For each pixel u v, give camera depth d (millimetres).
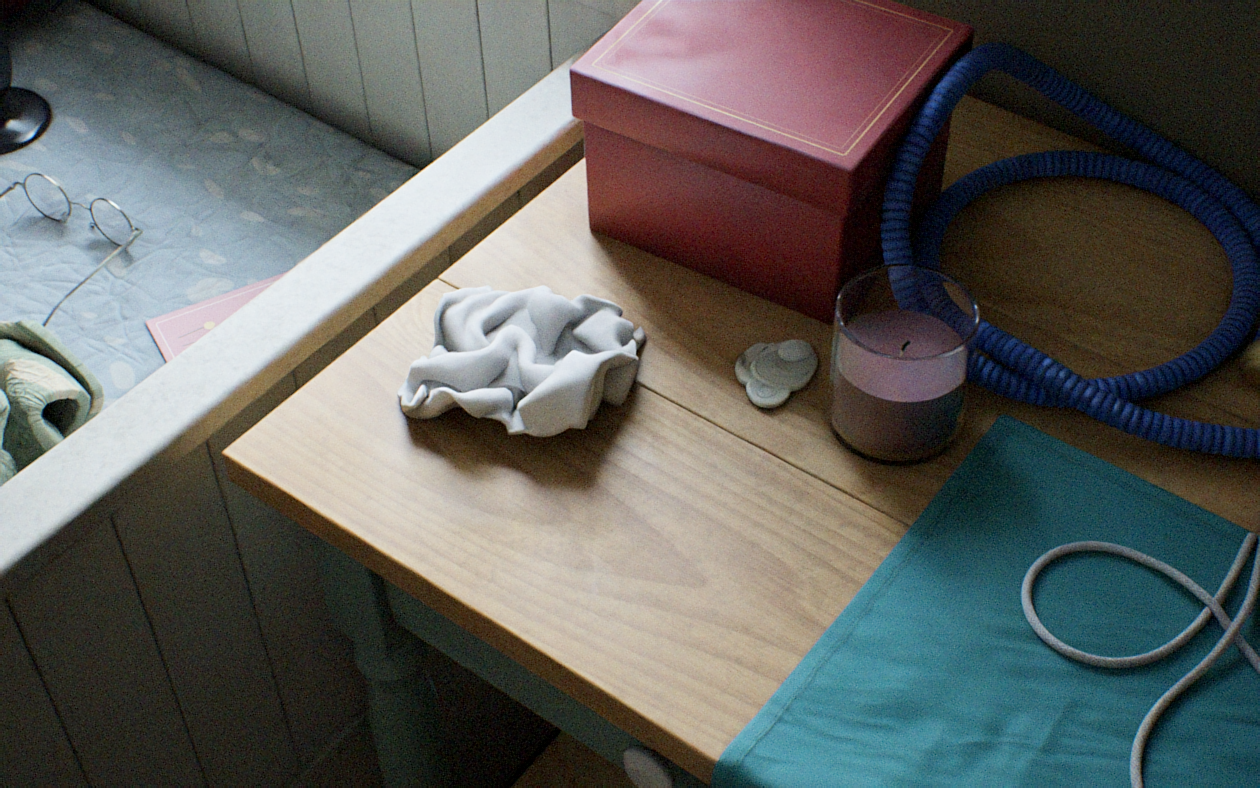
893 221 1044
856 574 966
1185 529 983
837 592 958
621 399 1050
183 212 1549
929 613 946
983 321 1061
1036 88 1174
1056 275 1132
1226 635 921
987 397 1058
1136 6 1153
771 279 1105
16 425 1316
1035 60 1158
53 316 1459
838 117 1039
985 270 1137
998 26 1229
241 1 1655
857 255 1087
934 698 908
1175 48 1154
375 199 1558
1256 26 1110
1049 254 1146
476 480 1019
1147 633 935
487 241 1166
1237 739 889
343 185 1572
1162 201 1181
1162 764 880
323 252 1161
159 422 1056
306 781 1381
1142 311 1107
